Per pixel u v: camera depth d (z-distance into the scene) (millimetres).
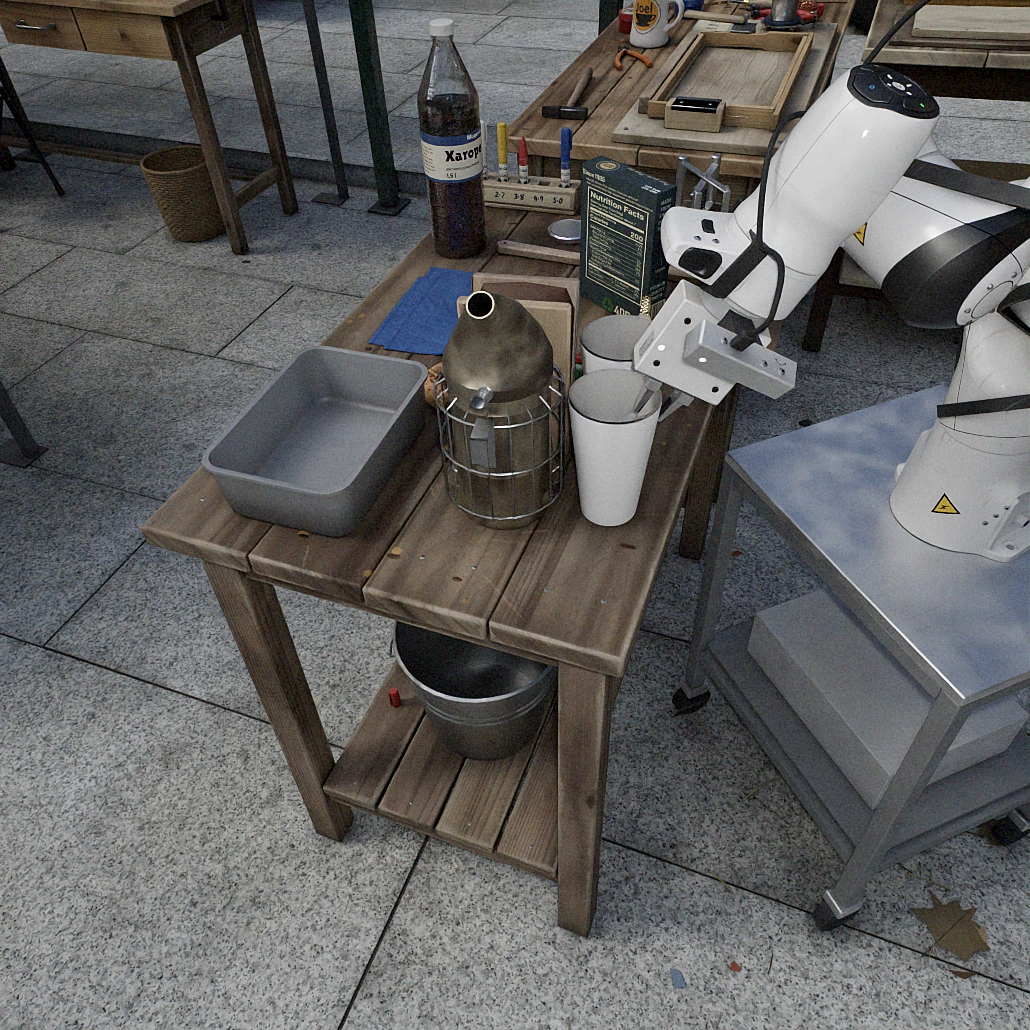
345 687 1686
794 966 1291
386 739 1368
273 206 3344
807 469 1149
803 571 1859
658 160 1498
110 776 1566
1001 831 1381
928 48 1881
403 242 3082
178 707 1668
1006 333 903
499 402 764
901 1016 1241
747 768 1525
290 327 2685
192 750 1598
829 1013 1246
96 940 1360
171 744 1609
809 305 2656
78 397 2447
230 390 2445
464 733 1257
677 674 1676
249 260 3020
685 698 1561
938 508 1017
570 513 898
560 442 834
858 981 1274
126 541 2012
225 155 3599
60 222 3296
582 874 1171
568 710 906
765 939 1319
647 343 758
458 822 1262
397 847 1444
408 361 985
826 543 1048
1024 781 1256
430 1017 1260
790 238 646
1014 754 1287
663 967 1296
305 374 1020
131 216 3317
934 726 940
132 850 1463
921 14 1965
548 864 1212
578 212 1423
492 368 751
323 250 3060
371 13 2846
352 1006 1275
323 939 1344
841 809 1233
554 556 853
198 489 949
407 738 1368
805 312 2628
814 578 1843
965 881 1373
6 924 1386
